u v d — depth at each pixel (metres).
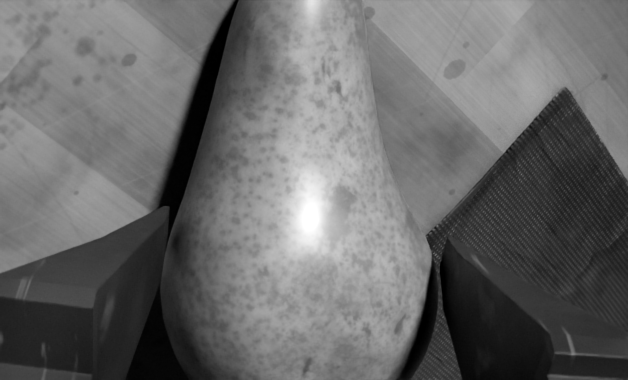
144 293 0.253
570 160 0.355
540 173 0.353
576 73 0.343
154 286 0.265
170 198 0.311
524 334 0.225
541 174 0.353
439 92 0.327
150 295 0.262
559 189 0.359
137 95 0.293
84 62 0.283
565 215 0.366
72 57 0.281
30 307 0.200
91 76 0.285
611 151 0.363
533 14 0.326
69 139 0.291
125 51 0.286
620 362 0.209
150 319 0.327
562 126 0.347
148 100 0.294
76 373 0.209
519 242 0.364
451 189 0.345
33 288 0.202
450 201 0.347
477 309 0.253
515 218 0.358
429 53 0.320
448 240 0.282
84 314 0.201
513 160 0.346
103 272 0.216
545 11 0.328
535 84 0.339
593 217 0.371
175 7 0.285
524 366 0.224
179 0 0.285
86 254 0.226
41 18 0.273
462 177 0.345
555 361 0.208
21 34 0.273
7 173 0.289
